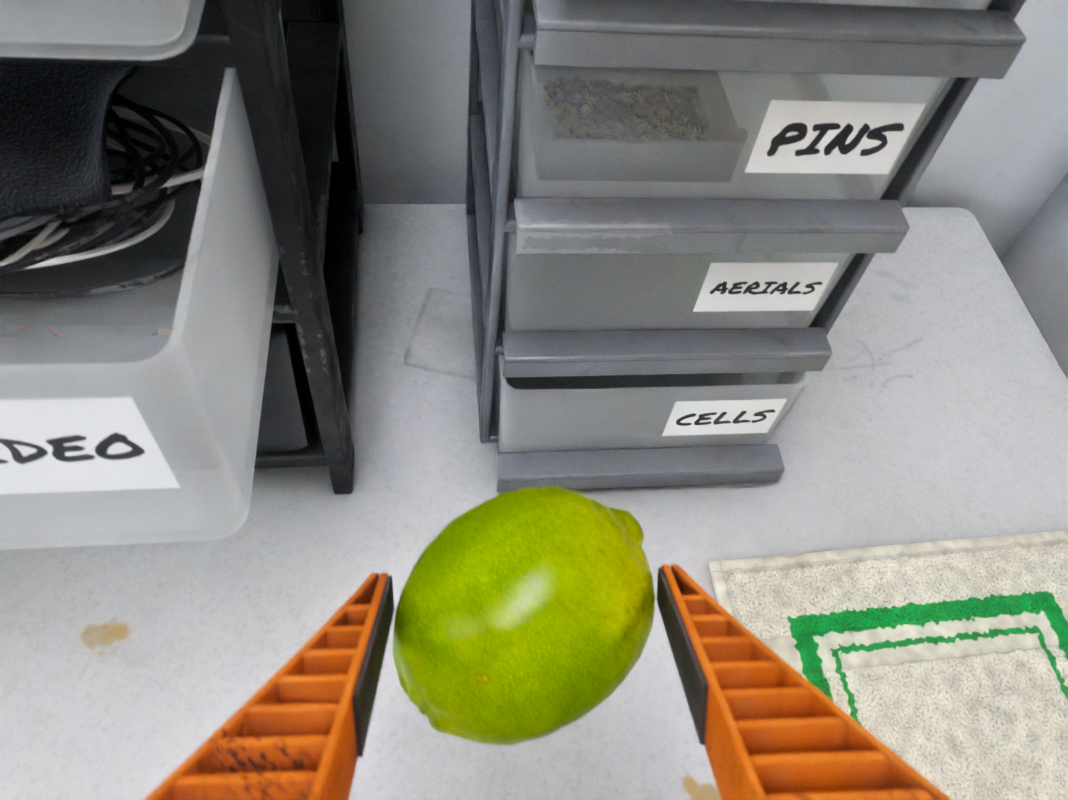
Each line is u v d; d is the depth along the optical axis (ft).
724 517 1.785
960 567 1.751
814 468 1.880
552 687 0.594
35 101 1.099
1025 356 2.139
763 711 0.508
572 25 0.959
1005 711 1.581
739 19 0.991
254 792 0.439
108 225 1.073
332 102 1.544
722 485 1.831
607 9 0.977
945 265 2.312
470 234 2.181
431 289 2.087
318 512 1.706
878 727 1.542
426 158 2.320
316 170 1.429
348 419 1.684
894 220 1.293
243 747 0.466
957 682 1.606
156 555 1.621
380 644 0.602
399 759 1.448
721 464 1.760
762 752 0.480
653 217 1.246
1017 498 1.883
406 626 0.625
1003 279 2.300
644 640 0.644
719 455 1.772
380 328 1.999
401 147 2.285
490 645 0.586
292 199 1.077
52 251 1.049
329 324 1.403
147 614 1.554
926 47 1.026
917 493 1.866
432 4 1.955
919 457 1.924
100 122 1.052
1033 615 1.702
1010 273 2.749
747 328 1.564
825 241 1.296
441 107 2.187
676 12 0.987
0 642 1.501
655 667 1.583
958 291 2.256
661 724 1.523
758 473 1.774
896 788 0.446
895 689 1.586
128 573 1.596
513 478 1.696
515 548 0.611
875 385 2.037
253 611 1.575
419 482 1.767
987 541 1.794
